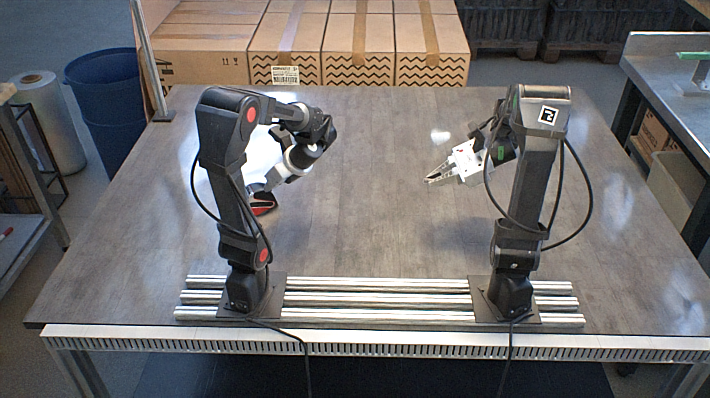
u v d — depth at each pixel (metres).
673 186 1.757
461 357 1.062
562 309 1.093
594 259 1.212
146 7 1.989
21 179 2.481
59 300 1.125
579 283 1.155
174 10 2.262
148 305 1.113
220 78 1.999
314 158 1.142
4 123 1.992
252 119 0.854
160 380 1.623
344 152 1.558
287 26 2.113
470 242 1.257
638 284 1.152
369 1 2.339
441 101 1.796
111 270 1.193
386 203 1.373
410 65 1.943
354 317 1.061
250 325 1.072
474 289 1.108
